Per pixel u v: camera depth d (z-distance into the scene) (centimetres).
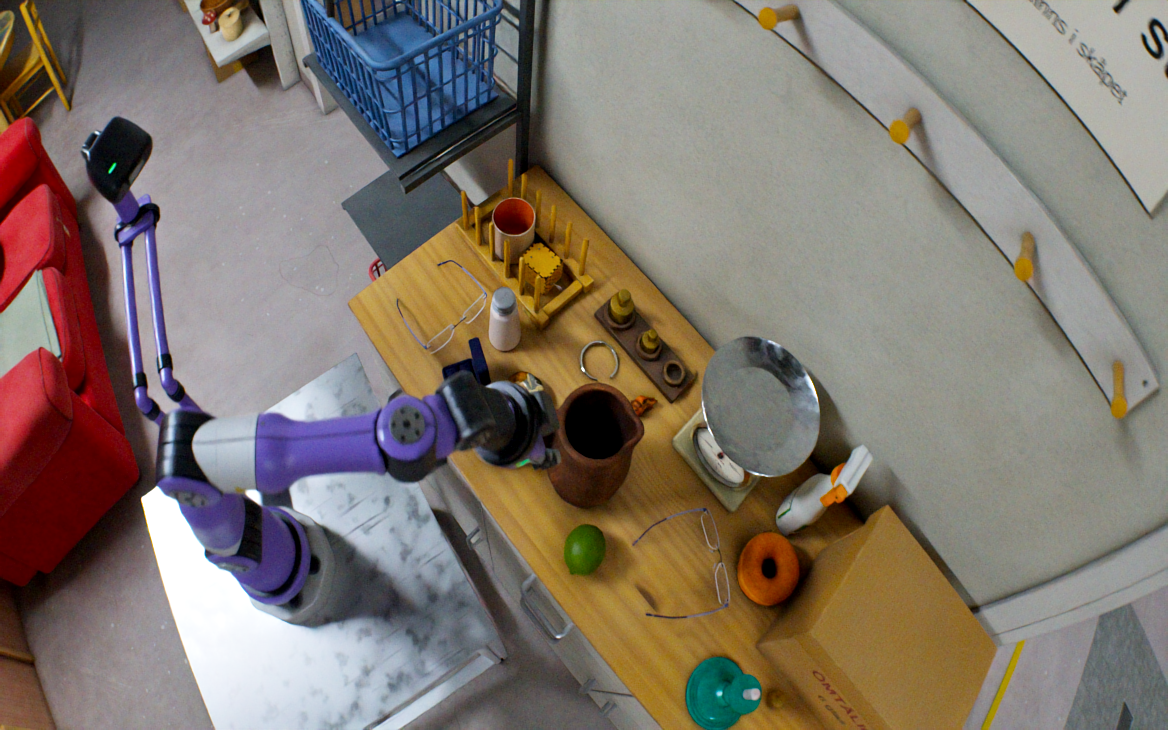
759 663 78.8
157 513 75.6
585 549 78.2
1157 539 38.7
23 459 99.5
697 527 87.5
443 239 106.0
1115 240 35.8
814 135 62.8
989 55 39.8
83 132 225.8
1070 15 29.9
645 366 97.4
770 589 79.4
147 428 166.0
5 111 190.1
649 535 86.3
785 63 60.5
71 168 214.1
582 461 72.2
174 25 268.2
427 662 73.1
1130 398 38.6
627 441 78.8
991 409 58.7
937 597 64.6
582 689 111.0
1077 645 159.6
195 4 224.9
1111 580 47.1
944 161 48.7
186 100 237.6
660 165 88.6
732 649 79.5
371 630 74.0
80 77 247.3
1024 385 52.9
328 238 207.3
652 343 96.3
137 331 58.1
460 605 77.2
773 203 74.0
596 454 90.1
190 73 247.2
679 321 103.4
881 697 58.6
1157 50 23.2
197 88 241.8
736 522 88.3
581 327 100.8
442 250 104.9
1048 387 49.8
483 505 93.6
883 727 58.2
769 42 60.6
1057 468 52.3
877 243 63.1
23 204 148.5
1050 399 50.1
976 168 45.9
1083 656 157.2
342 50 89.1
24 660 113.3
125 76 246.5
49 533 121.3
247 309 190.7
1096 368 41.8
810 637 62.5
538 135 111.8
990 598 71.0
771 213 75.3
